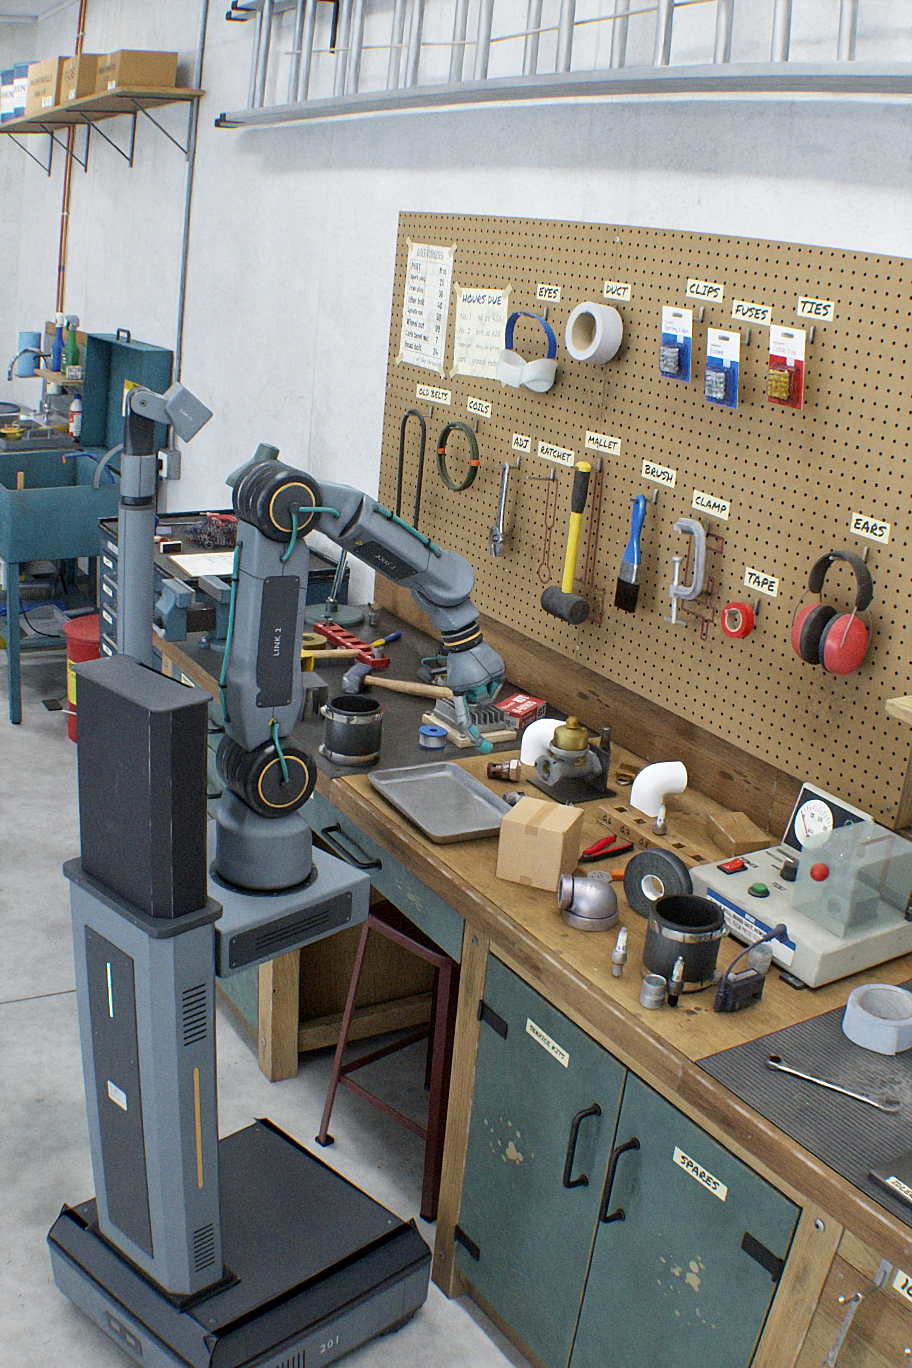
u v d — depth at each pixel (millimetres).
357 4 3105
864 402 2052
